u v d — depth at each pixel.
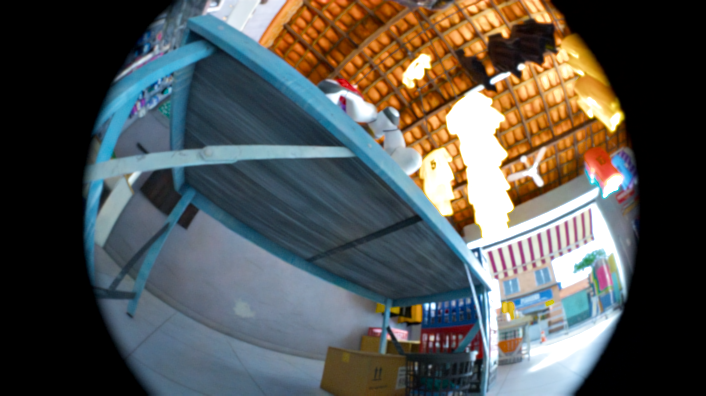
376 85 2.881
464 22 1.659
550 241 3.291
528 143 2.604
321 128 0.385
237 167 0.515
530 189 3.193
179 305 0.936
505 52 0.983
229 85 0.307
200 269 1.202
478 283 0.914
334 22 2.163
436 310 1.108
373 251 0.770
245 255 1.570
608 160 0.937
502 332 2.259
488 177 1.775
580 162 2.189
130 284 0.524
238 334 1.215
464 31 1.784
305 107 0.293
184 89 0.280
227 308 1.254
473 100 1.395
